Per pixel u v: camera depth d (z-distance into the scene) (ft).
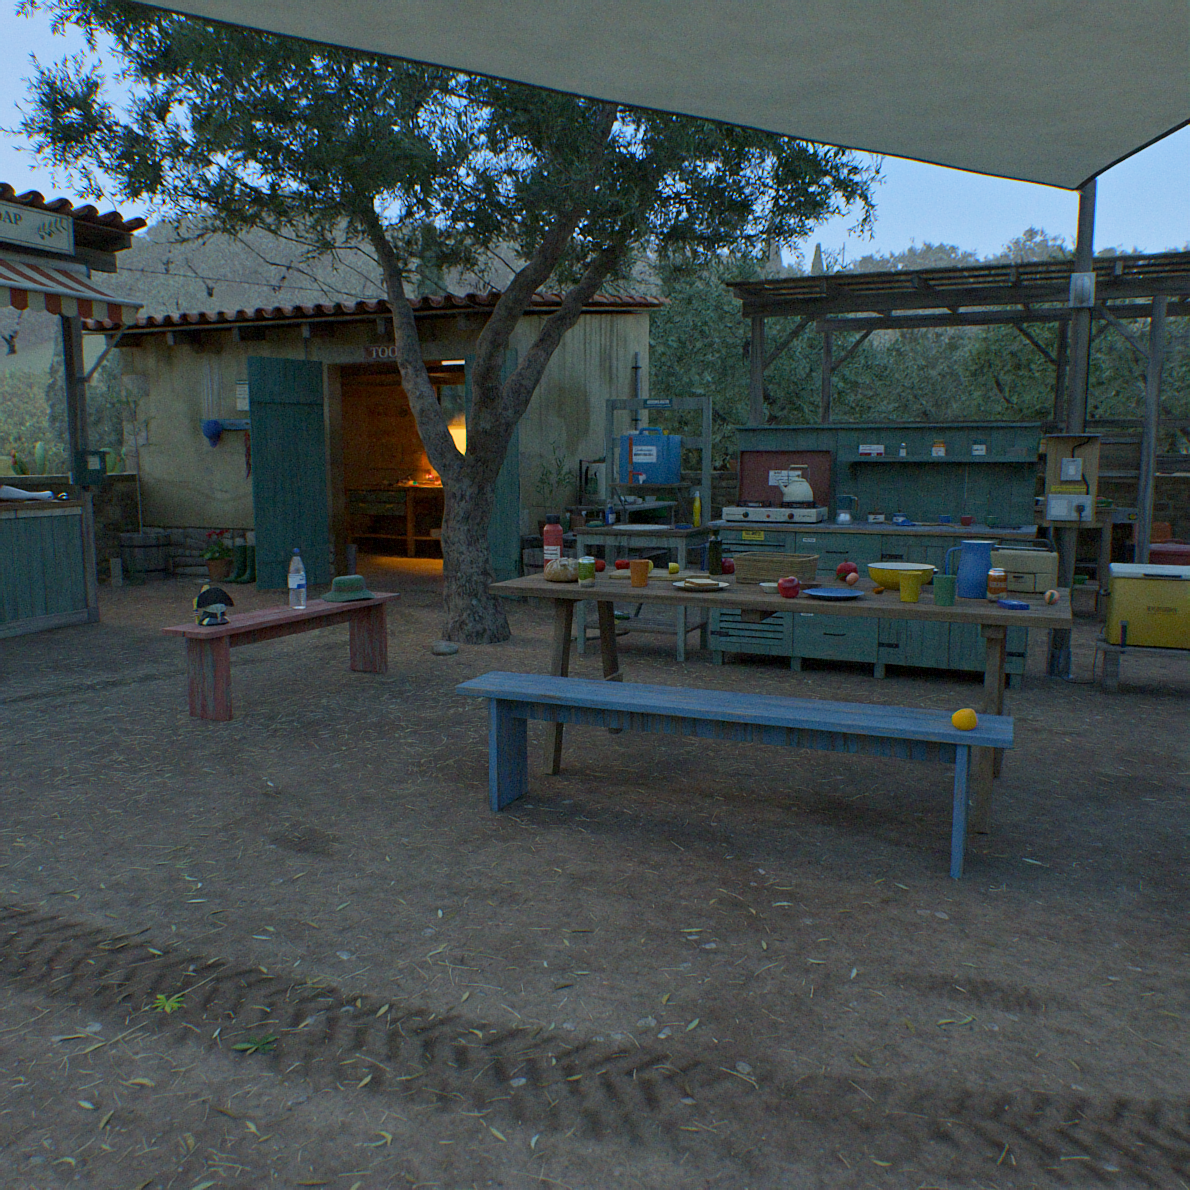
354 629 20.177
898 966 8.621
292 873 10.515
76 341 25.131
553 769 13.711
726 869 10.628
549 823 11.935
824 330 36.240
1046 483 19.187
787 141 19.031
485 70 11.679
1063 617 10.903
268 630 17.627
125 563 34.378
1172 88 10.813
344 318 30.449
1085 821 12.012
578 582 13.353
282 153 19.731
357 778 13.579
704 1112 6.716
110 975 8.476
